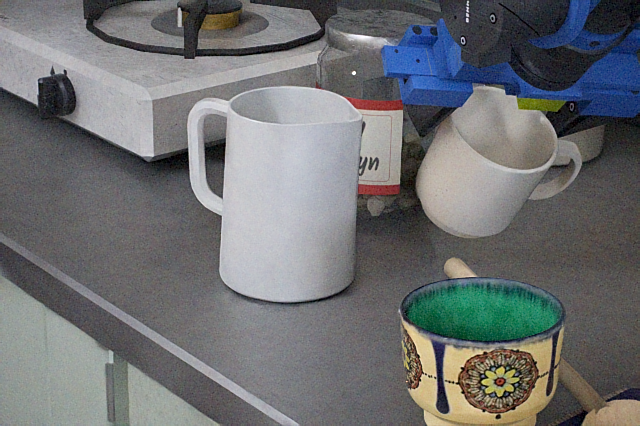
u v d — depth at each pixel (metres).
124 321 0.949
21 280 1.056
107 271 1.013
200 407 0.898
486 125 1.004
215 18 1.327
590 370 0.891
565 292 0.996
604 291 0.999
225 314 0.953
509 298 0.844
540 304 0.828
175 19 1.370
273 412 0.838
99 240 1.064
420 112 0.920
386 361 0.896
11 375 1.209
